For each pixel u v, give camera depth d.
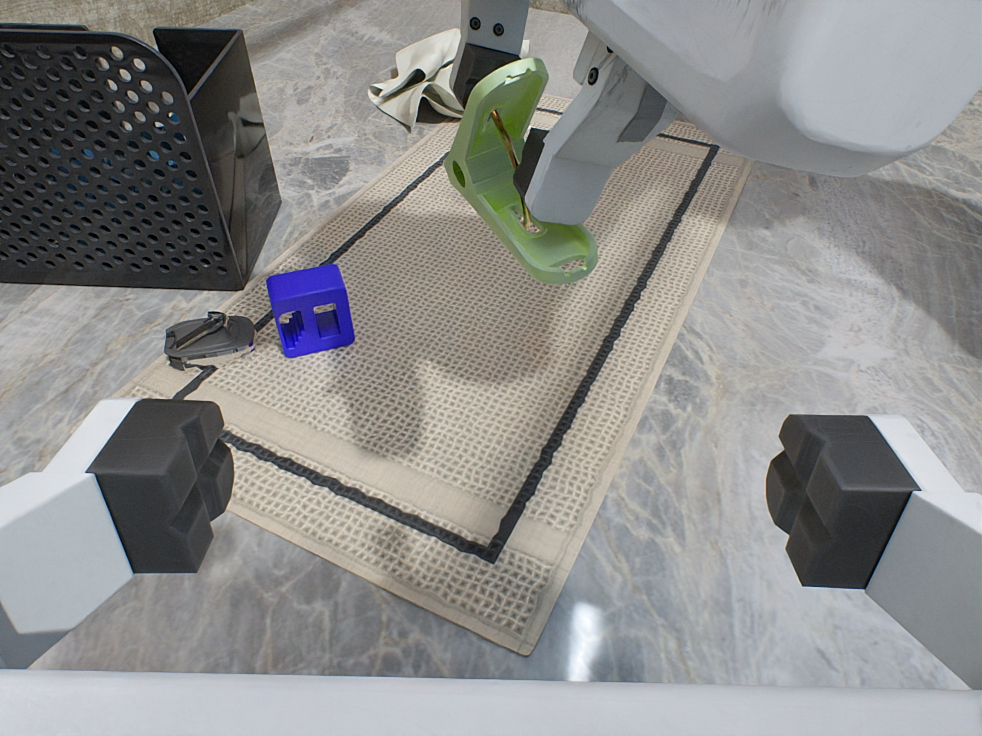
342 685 0.052
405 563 0.374
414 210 0.624
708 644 0.346
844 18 0.088
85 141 0.458
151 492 0.084
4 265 0.534
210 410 0.095
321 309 0.525
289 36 0.933
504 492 0.407
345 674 0.334
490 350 0.494
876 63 0.094
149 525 0.087
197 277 0.533
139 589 0.365
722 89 0.103
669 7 0.114
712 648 0.345
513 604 0.358
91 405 0.457
